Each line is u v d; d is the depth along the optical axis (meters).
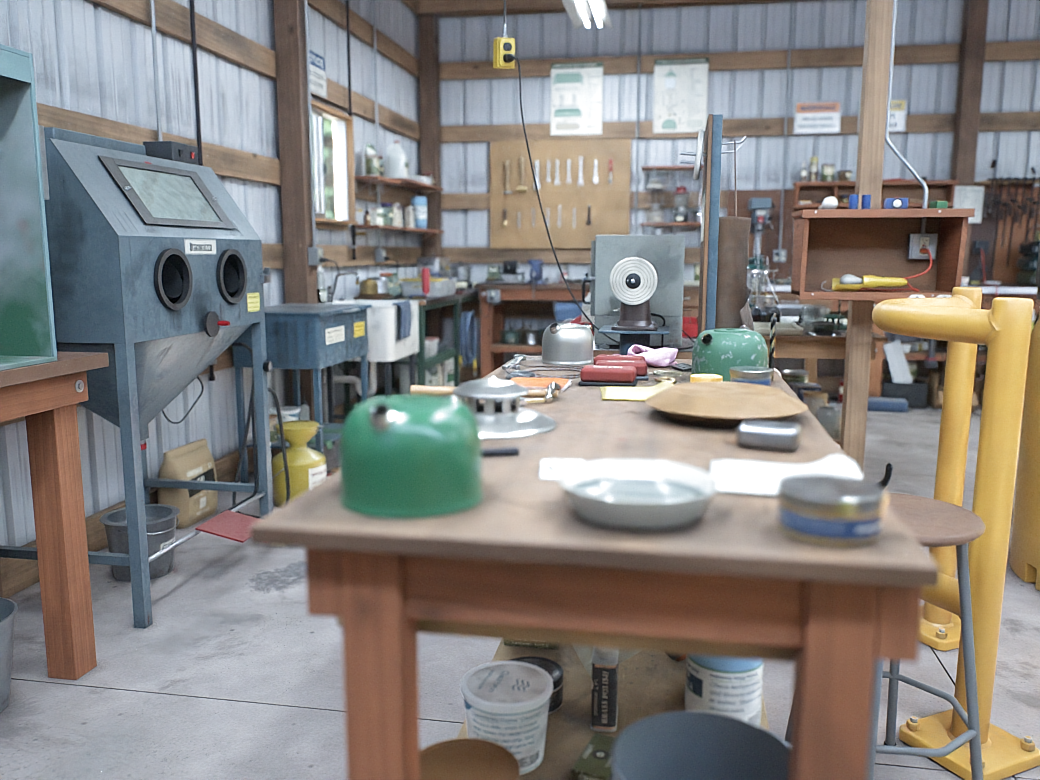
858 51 6.945
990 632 1.984
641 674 1.820
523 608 0.890
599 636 0.946
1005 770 1.954
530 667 1.561
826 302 6.655
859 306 3.712
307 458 4.002
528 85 7.474
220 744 2.094
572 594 0.878
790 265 7.263
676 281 3.332
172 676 2.430
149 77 3.749
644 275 2.713
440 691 2.349
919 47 6.863
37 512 2.343
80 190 2.547
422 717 2.218
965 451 2.607
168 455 3.663
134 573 2.713
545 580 0.881
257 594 3.013
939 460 2.640
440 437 0.900
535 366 2.082
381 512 0.900
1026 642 2.651
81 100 3.329
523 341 7.219
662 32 7.218
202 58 4.158
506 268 7.360
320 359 4.219
